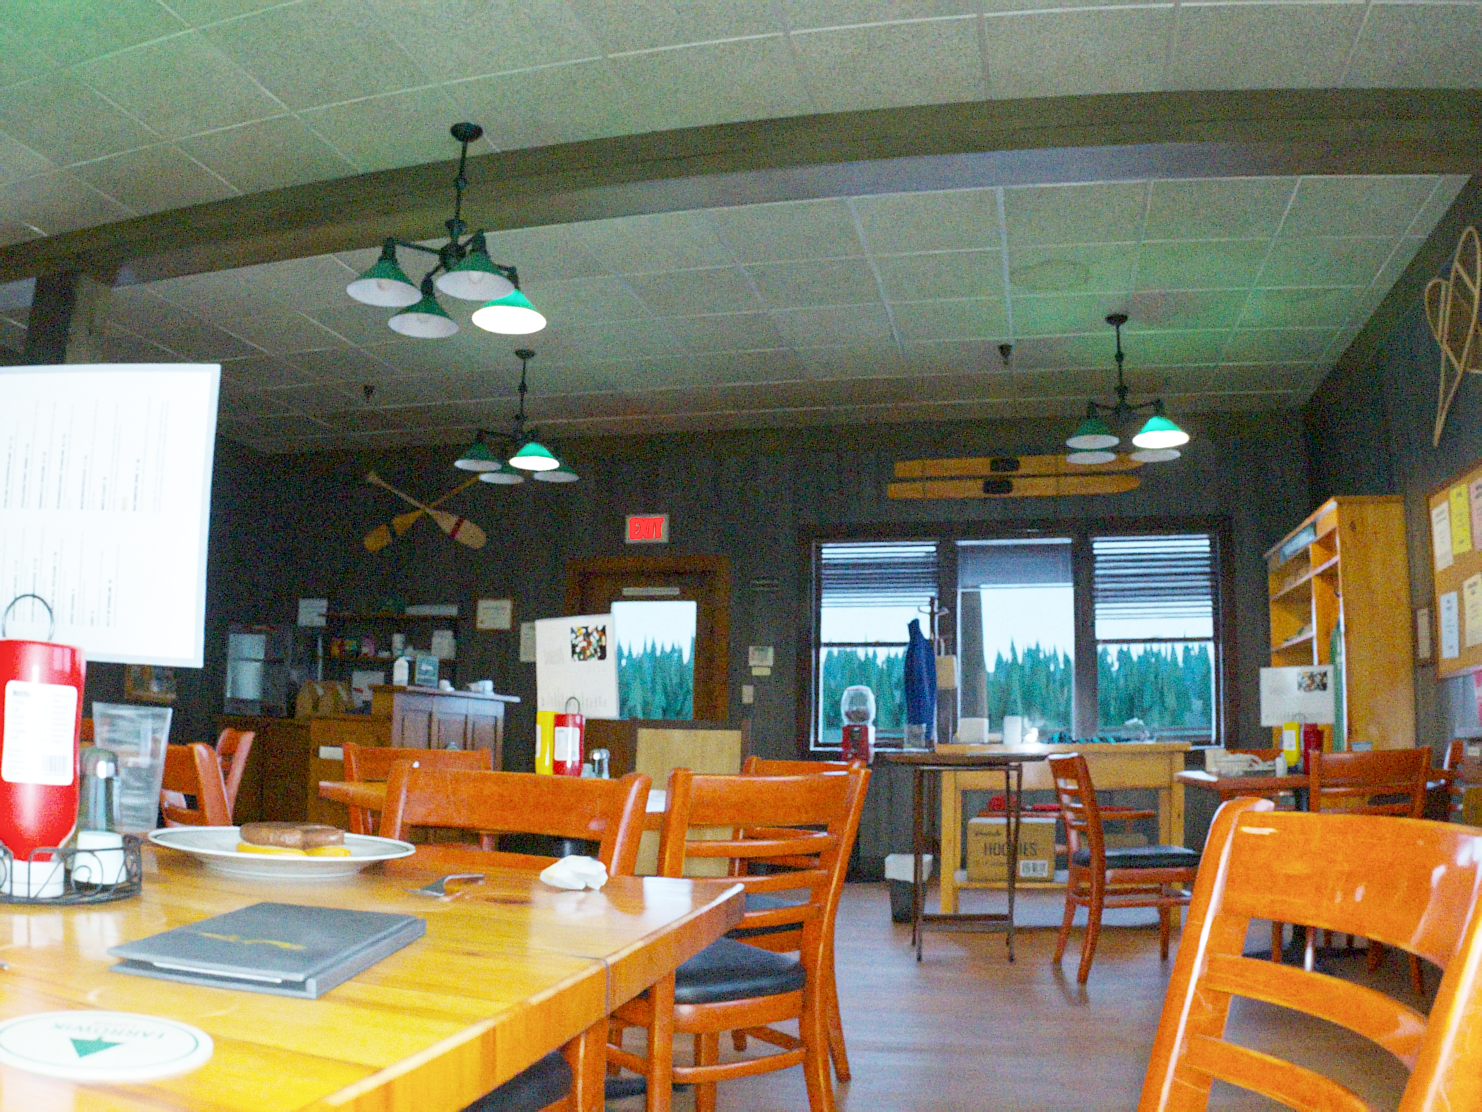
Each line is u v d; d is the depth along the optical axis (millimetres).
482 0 3356
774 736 7873
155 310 5976
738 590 8123
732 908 1088
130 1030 449
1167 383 6970
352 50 3603
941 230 4973
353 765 2908
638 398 7628
